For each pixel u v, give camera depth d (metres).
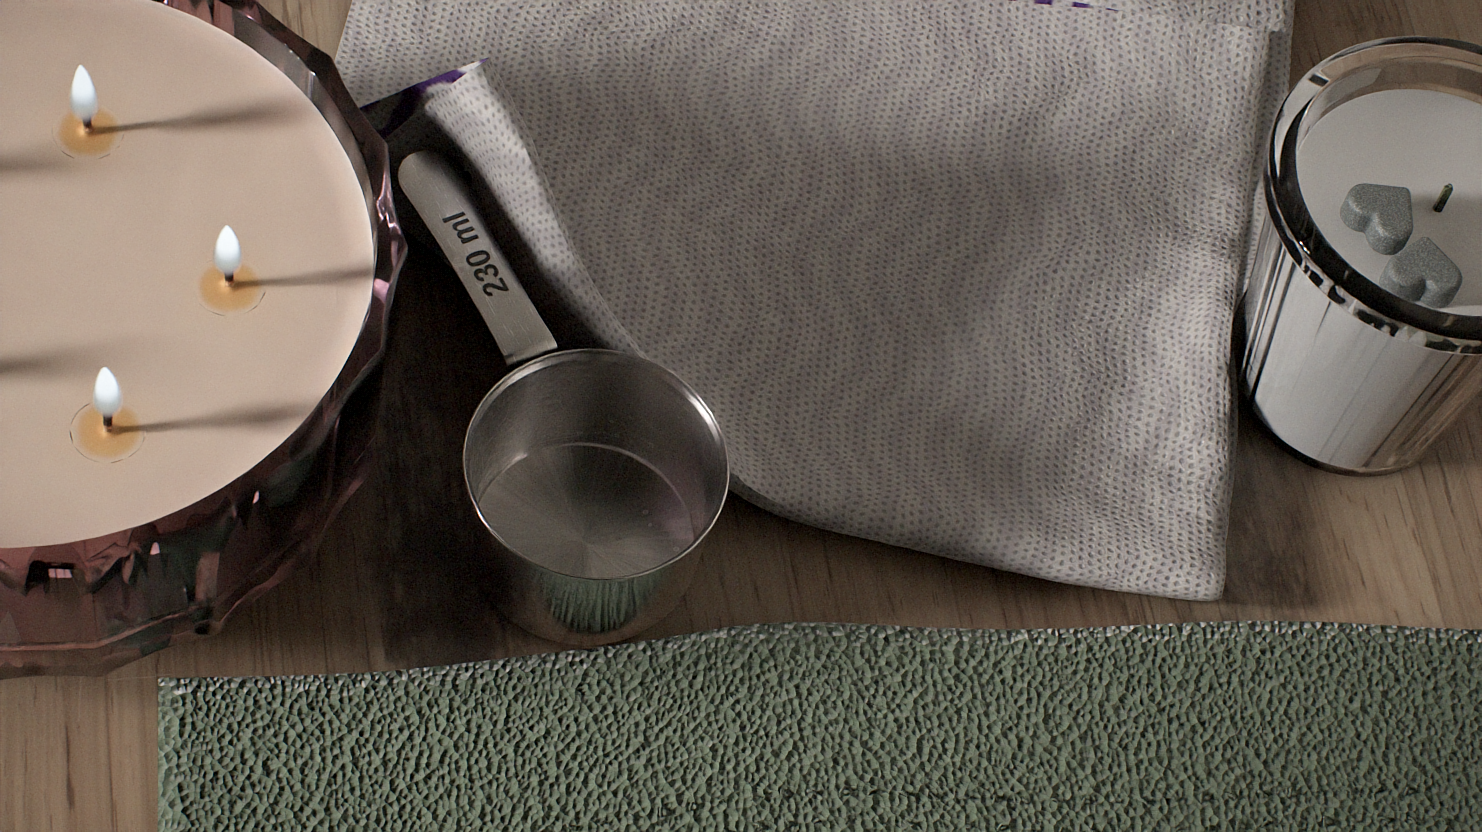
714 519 0.742
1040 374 0.820
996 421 0.811
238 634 0.757
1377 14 0.904
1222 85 0.870
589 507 0.786
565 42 0.856
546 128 0.840
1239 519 0.810
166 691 0.742
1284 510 0.813
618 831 0.739
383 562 0.772
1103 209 0.850
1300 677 0.782
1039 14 0.879
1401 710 0.781
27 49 0.763
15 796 0.729
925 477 0.795
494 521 0.780
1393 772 0.772
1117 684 0.775
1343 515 0.815
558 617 0.753
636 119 0.846
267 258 0.741
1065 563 0.783
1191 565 0.785
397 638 0.762
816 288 0.825
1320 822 0.763
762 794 0.748
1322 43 0.896
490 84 0.760
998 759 0.760
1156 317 0.831
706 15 0.868
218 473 0.709
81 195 0.743
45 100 0.756
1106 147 0.861
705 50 0.861
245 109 0.762
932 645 0.774
